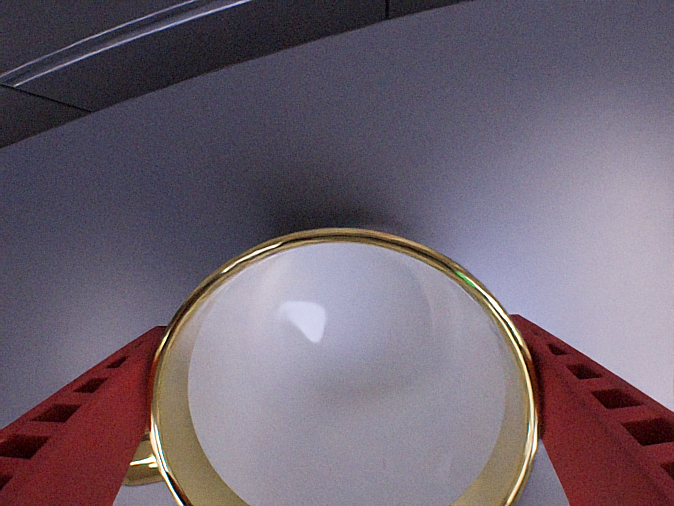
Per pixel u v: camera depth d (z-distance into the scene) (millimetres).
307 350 175
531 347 92
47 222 187
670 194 164
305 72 172
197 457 105
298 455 141
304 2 501
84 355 191
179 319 90
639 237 166
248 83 174
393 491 123
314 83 172
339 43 170
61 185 185
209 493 101
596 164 165
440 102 169
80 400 77
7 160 186
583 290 170
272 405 157
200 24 491
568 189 167
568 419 75
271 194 177
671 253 165
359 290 171
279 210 178
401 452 142
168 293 185
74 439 67
